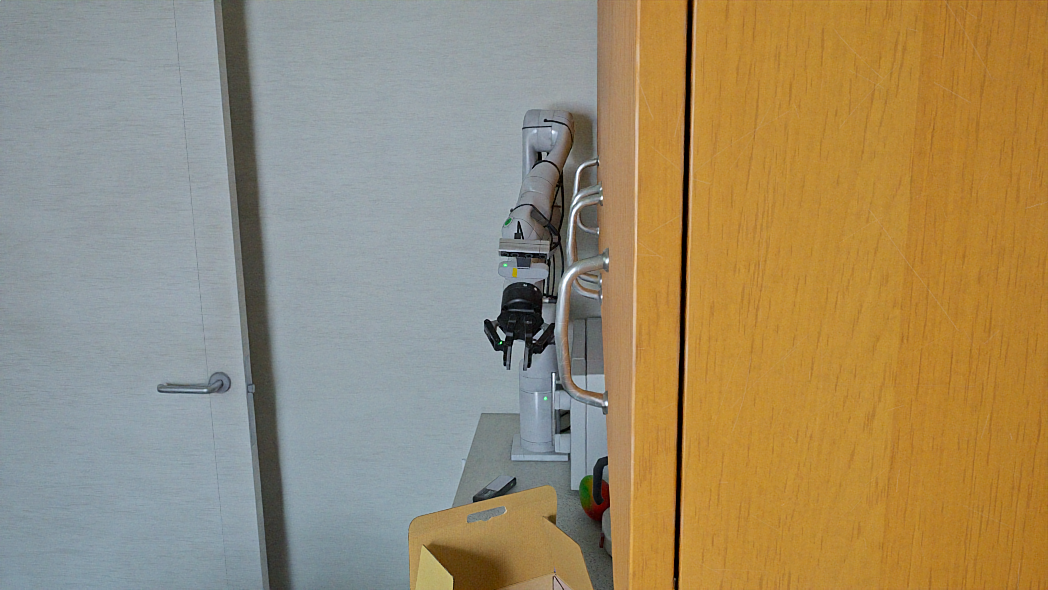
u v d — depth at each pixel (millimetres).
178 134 2102
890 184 338
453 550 1290
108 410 2276
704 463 366
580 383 1871
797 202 341
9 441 2324
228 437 2257
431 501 2477
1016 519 362
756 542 372
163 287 2188
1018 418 353
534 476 2027
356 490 2486
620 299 496
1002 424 354
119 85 2091
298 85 2258
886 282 346
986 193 336
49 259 2203
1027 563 366
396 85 2241
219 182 2117
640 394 364
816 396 357
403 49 2221
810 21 327
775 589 376
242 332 2202
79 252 2191
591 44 2188
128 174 2135
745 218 344
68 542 2371
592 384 1869
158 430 2273
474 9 2189
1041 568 366
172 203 2140
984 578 369
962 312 346
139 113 2101
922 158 335
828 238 343
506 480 1964
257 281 2375
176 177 2125
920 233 341
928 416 356
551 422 2040
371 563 2531
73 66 2093
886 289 346
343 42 2227
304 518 2515
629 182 385
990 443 356
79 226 2177
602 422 1885
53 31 2080
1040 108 328
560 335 823
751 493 368
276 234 2344
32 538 2380
